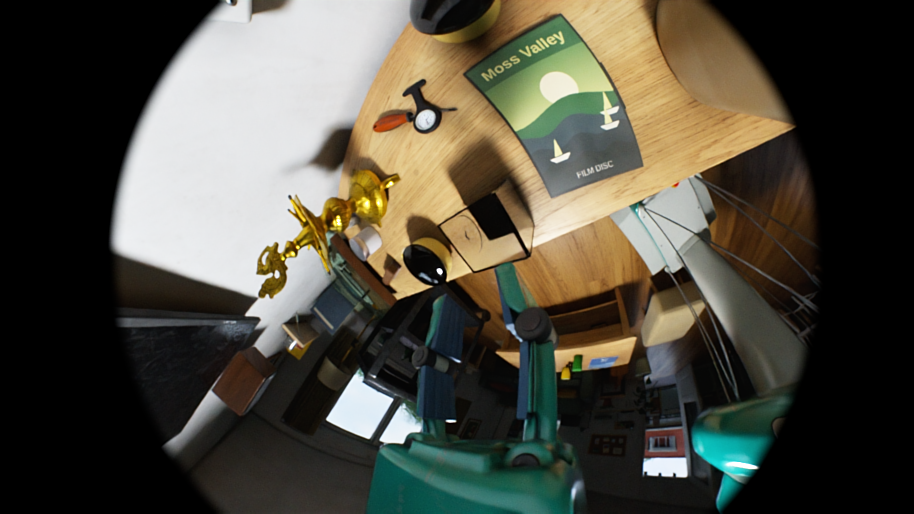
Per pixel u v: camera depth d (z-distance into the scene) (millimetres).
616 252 660
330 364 884
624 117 59
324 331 1250
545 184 154
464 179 205
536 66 64
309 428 487
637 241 442
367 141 204
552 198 173
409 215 290
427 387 60
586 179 127
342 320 909
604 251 701
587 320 920
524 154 152
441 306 105
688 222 199
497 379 2197
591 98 65
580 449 1247
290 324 568
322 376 783
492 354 2334
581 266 836
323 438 547
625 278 708
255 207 106
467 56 79
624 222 440
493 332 1847
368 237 347
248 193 78
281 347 573
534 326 53
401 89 126
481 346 2367
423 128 153
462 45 68
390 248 392
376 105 150
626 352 543
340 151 234
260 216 128
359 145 214
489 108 126
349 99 129
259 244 157
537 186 172
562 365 915
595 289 879
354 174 223
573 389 1298
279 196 155
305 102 70
